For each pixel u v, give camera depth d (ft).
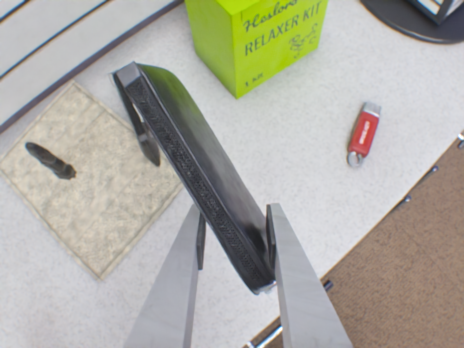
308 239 1.547
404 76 1.804
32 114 1.842
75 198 1.651
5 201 1.678
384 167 1.639
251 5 1.280
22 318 1.476
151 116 0.535
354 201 1.593
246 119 1.760
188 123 0.581
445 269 4.205
